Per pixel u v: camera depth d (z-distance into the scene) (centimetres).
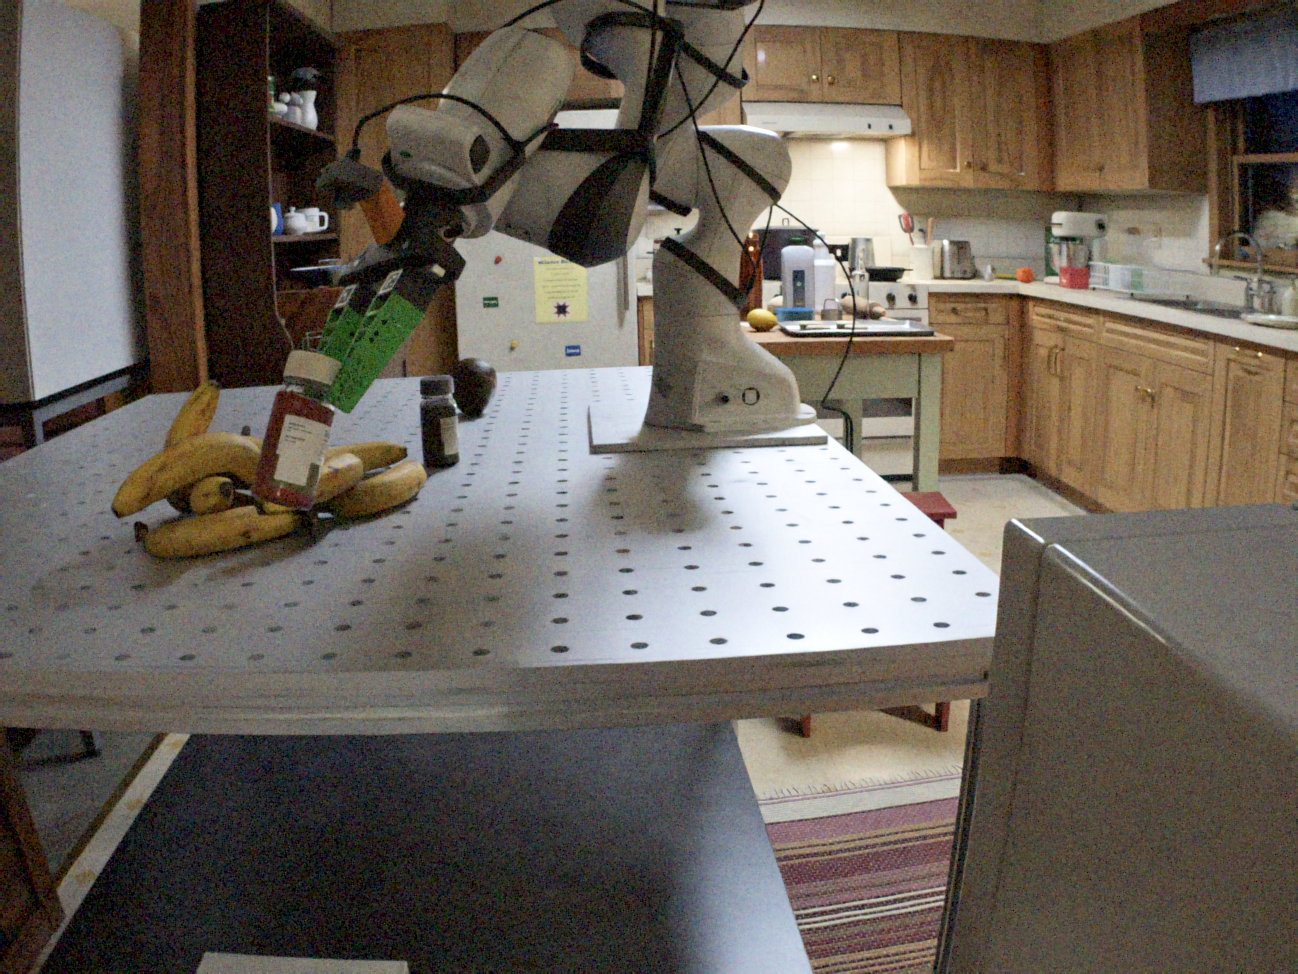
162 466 86.0
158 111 247.8
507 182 74.7
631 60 87.1
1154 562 25.2
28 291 200.9
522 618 73.2
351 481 96.4
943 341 258.8
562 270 430.9
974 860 32.6
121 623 72.4
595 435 130.5
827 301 326.7
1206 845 18.2
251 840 158.7
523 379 188.8
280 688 64.4
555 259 429.7
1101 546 26.7
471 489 110.1
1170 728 20.2
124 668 64.2
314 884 147.4
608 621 72.2
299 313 316.3
